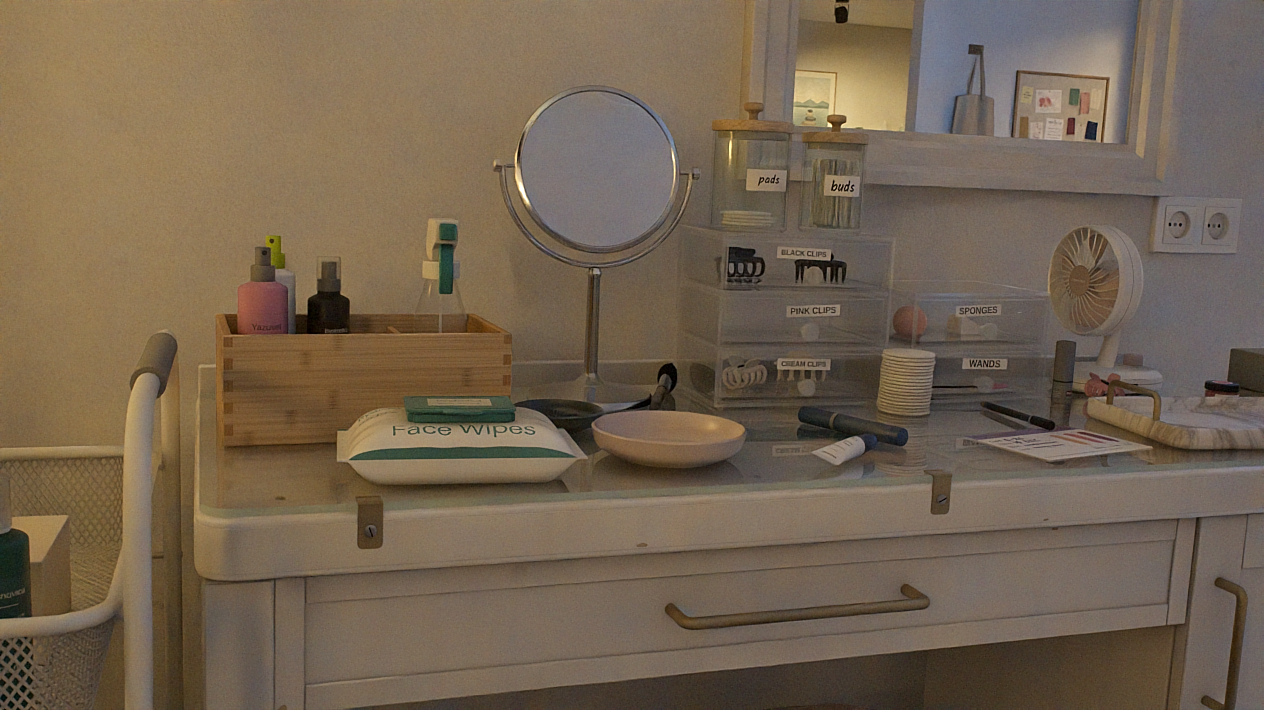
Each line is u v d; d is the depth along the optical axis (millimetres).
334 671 924
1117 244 1460
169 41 1317
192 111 1335
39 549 873
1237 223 1812
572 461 962
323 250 1402
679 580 1007
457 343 1104
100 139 1310
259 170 1367
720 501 987
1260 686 1236
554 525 943
